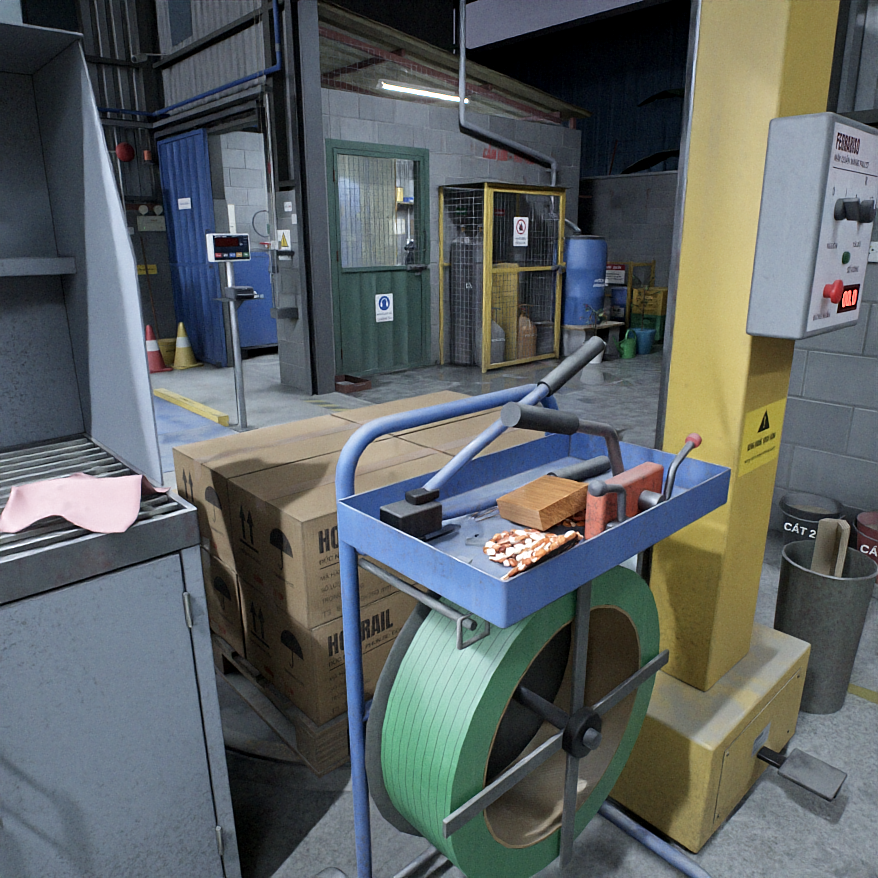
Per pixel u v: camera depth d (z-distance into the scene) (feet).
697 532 4.531
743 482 4.377
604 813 4.476
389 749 3.216
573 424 2.753
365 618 5.156
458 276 21.383
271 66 16.482
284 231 17.952
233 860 4.076
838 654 5.705
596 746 3.388
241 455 5.968
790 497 9.105
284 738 5.472
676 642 4.825
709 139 3.958
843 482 8.864
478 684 2.938
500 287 22.270
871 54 7.960
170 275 23.981
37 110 4.177
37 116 4.188
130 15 21.636
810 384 8.937
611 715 4.032
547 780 3.953
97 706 3.287
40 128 4.200
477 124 21.517
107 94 21.691
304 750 5.225
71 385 4.659
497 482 3.832
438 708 3.017
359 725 3.543
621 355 23.386
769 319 3.785
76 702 3.211
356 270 19.559
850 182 3.701
